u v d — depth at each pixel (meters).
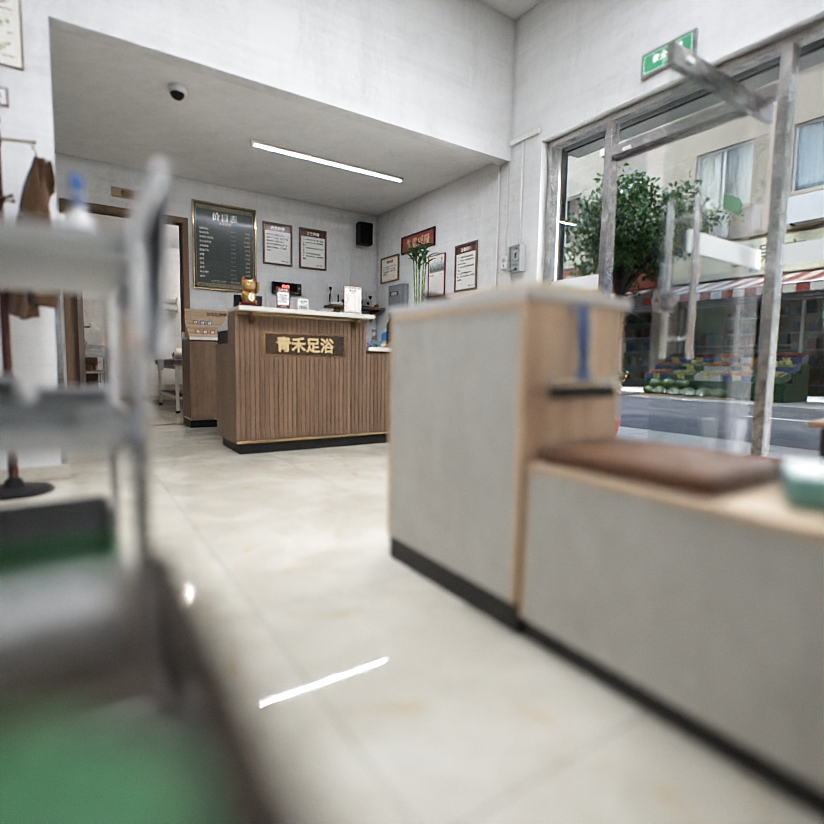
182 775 0.164
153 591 0.338
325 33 3.482
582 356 1.273
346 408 4.122
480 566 1.386
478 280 4.890
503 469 1.298
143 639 0.284
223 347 3.885
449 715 0.991
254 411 3.717
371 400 4.237
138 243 0.752
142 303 0.763
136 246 0.750
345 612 1.393
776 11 2.793
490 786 0.826
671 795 0.814
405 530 1.695
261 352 3.704
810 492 0.845
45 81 2.684
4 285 1.084
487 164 4.711
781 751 0.810
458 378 1.435
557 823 0.761
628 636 1.030
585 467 1.124
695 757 0.894
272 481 2.897
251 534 2.006
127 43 2.892
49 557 0.875
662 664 0.972
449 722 0.972
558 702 1.034
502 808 0.785
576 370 1.331
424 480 1.593
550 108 4.100
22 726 0.216
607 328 1.387
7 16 2.573
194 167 4.900
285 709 1.001
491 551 1.347
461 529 1.448
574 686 1.087
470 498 1.410
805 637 0.778
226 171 4.990
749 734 0.849
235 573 1.636
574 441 1.350
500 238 4.623
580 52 3.847
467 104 4.177
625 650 1.037
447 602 1.461
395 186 5.337
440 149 4.398
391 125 3.838
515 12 4.286
